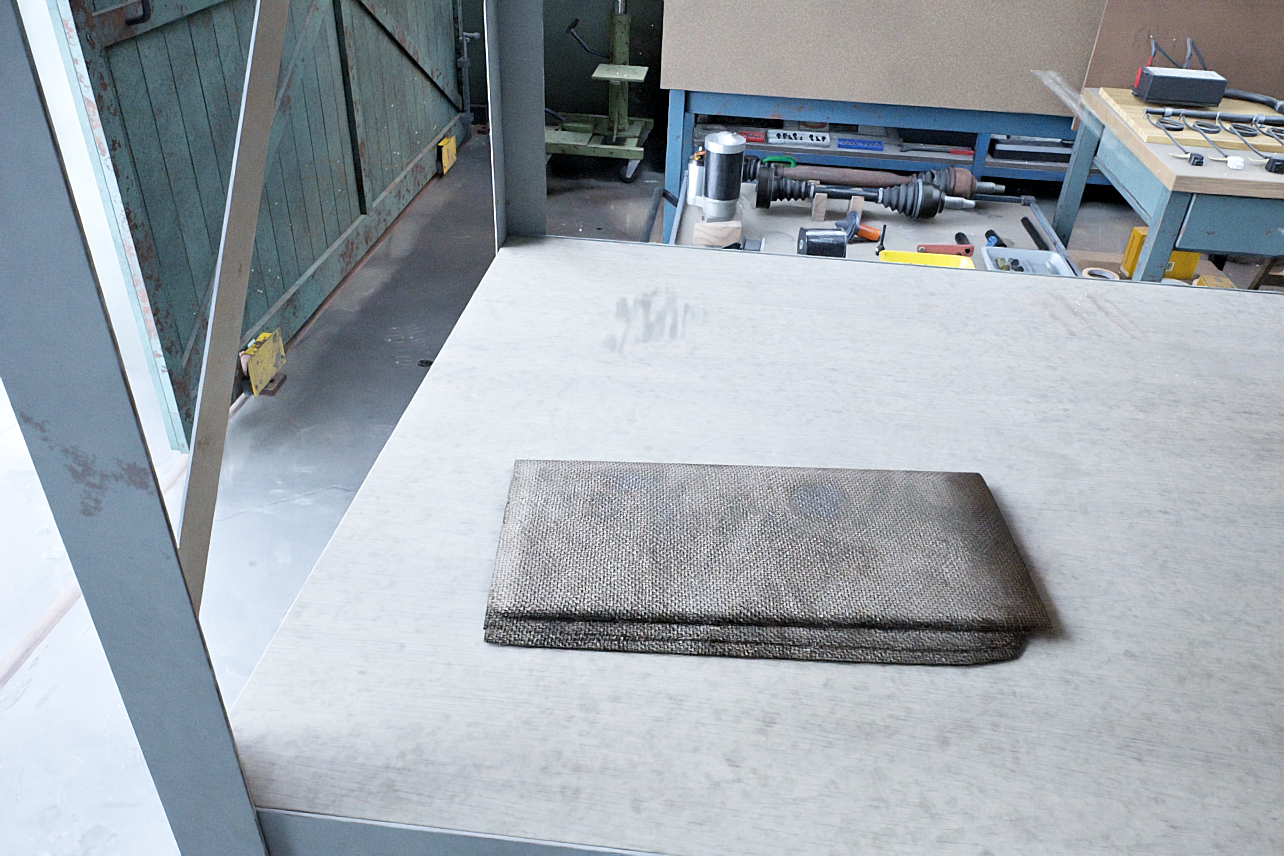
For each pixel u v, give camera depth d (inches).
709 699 17.33
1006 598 19.42
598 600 18.95
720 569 19.84
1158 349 29.26
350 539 20.53
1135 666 18.42
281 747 16.11
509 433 24.09
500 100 32.00
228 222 15.55
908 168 161.00
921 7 88.13
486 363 26.92
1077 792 16.02
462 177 162.85
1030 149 159.36
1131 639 19.02
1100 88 86.58
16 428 97.09
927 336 29.35
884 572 19.94
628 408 25.28
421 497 21.82
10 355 10.68
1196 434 25.36
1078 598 19.94
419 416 24.56
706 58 92.37
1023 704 17.54
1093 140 89.40
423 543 20.52
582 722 16.80
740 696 17.42
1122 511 22.46
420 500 21.73
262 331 105.01
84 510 11.83
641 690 17.44
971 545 20.73
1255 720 17.45
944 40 89.44
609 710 17.04
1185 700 17.77
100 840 60.55
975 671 18.15
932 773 16.21
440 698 17.10
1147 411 26.23
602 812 15.35
